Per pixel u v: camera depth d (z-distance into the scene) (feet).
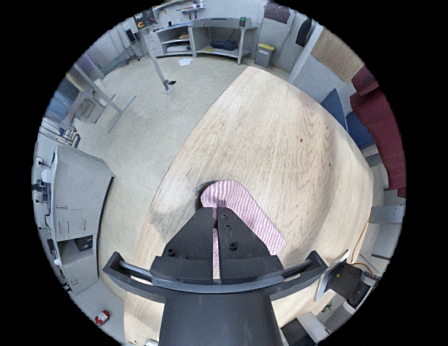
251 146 0.609
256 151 0.606
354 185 0.581
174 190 0.580
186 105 4.028
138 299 0.460
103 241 3.261
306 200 0.571
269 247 0.493
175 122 3.918
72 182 1.501
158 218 0.560
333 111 1.656
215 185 0.429
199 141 0.613
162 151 3.766
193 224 0.309
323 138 0.629
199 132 0.620
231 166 0.595
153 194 3.577
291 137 0.621
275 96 0.668
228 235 0.272
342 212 0.554
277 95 0.671
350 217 0.545
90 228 2.531
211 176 0.588
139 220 3.455
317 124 0.645
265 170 0.593
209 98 4.071
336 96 1.439
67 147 1.401
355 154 0.623
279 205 0.569
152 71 4.607
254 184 0.583
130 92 4.348
